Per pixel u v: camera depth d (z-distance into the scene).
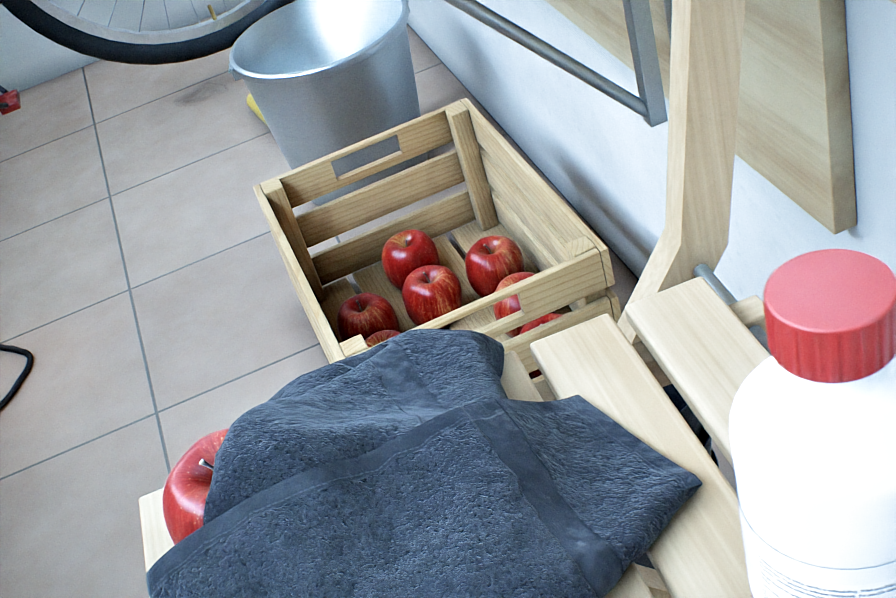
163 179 1.946
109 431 1.463
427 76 1.992
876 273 0.338
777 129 0.871
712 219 0.694
